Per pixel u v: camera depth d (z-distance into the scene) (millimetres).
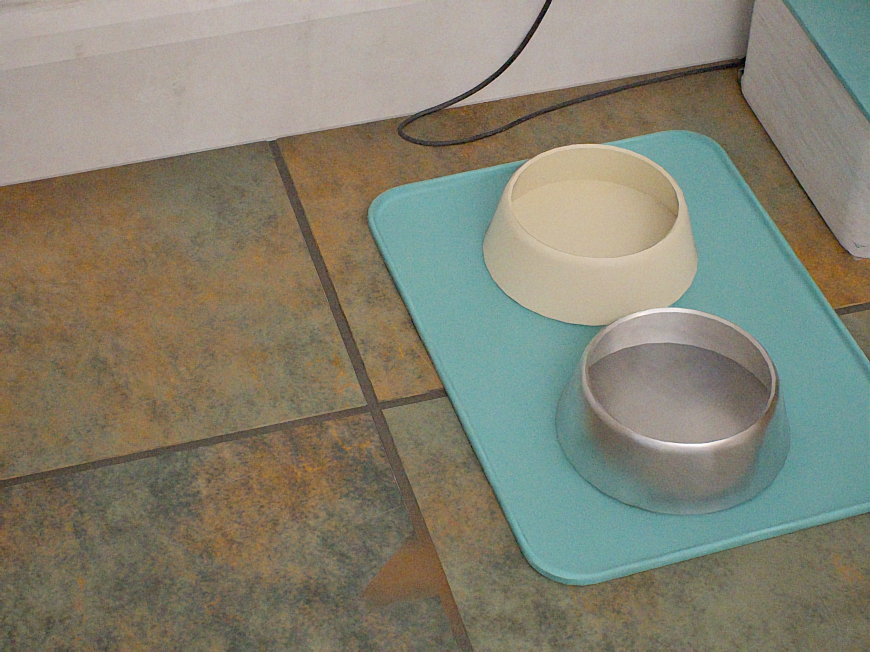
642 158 1260
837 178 1251
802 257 1262
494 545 1094
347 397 1170
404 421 1158
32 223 1272
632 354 1187
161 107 1291
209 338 1202
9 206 1283
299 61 1298
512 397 1171
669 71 1394
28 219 1275
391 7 1291
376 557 1087
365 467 1132
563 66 1365
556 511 1111
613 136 1343
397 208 1287
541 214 1273
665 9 1358
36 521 1100
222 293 1230
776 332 1213
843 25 1275
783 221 1286
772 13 1298
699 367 1180
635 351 1188
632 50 1374
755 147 1337
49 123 1274
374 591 1071
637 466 1100
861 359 1191
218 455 1137
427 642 1048
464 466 1134
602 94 1372
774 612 1065
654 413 1153
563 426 1142
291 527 1101
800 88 1278
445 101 1356
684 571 1084
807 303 1231
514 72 1357
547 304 1213
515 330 1210
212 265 1247
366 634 1051
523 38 1339
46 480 1121
